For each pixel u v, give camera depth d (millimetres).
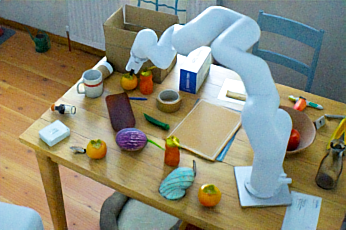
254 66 1302
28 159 2761
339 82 2572
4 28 4047
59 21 3701
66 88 3301
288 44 2663
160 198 1563
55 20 3722
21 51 3735
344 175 1541
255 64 1302
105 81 2131
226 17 1440
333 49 2505
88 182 2581
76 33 3506
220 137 1765
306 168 1595
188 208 1516
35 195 2529
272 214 1452
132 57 1794
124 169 1688
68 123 1918
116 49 2115
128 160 1723
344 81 2550
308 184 1534
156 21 2163
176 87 2053
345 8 2357
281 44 2691
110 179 1654
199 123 1840
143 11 2180
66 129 1852
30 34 3761
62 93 3259
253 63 1300
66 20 3650
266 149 1315
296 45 2635
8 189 2576
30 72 3492
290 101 1904
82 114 1958
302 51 2629
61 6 3608
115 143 1803
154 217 2297
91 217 2379
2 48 3793
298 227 1391
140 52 1713
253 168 1498
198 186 1590
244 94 1969
